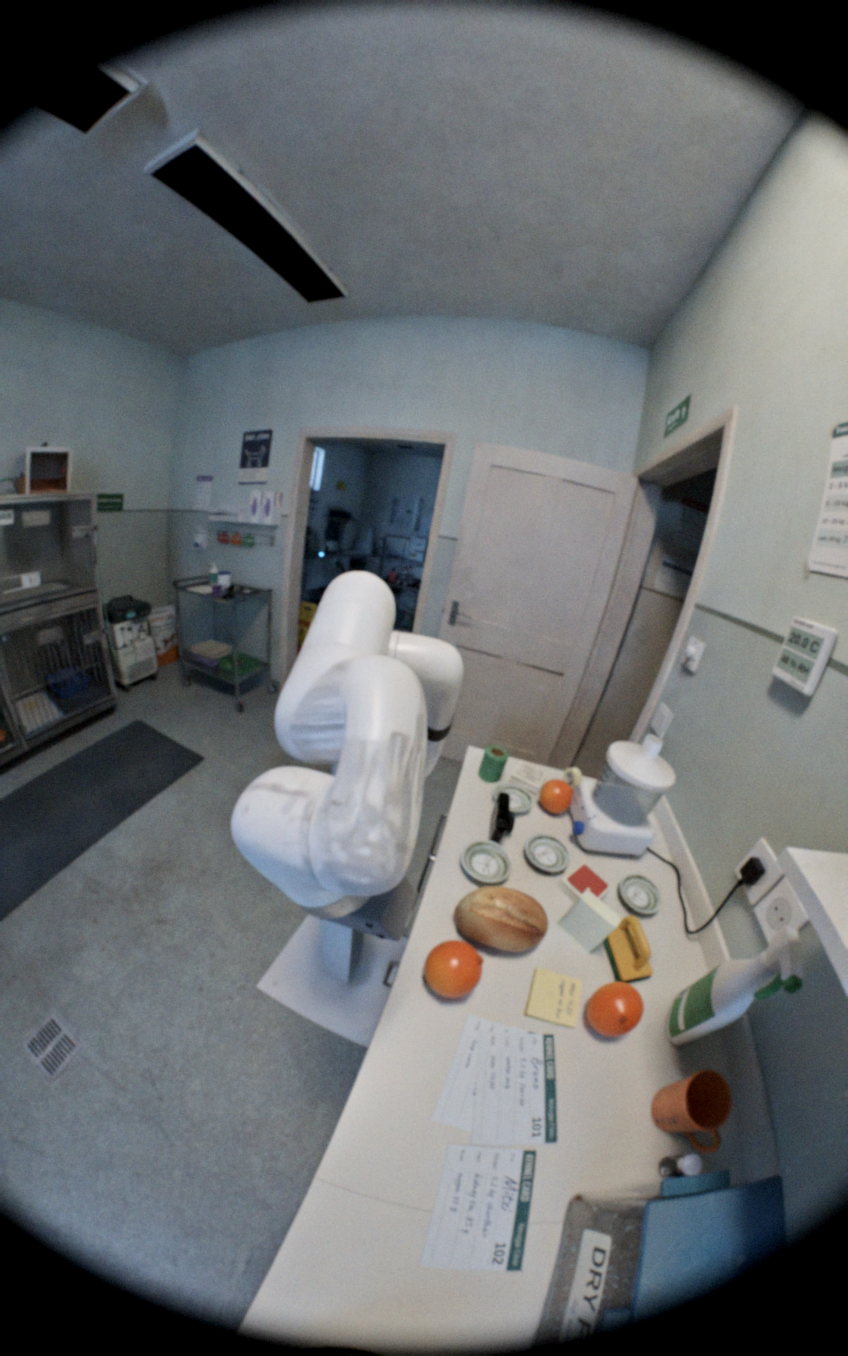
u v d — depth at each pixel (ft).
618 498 4.878
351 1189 0.340
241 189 1.419
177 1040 1.826
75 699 5.548
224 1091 1.532
